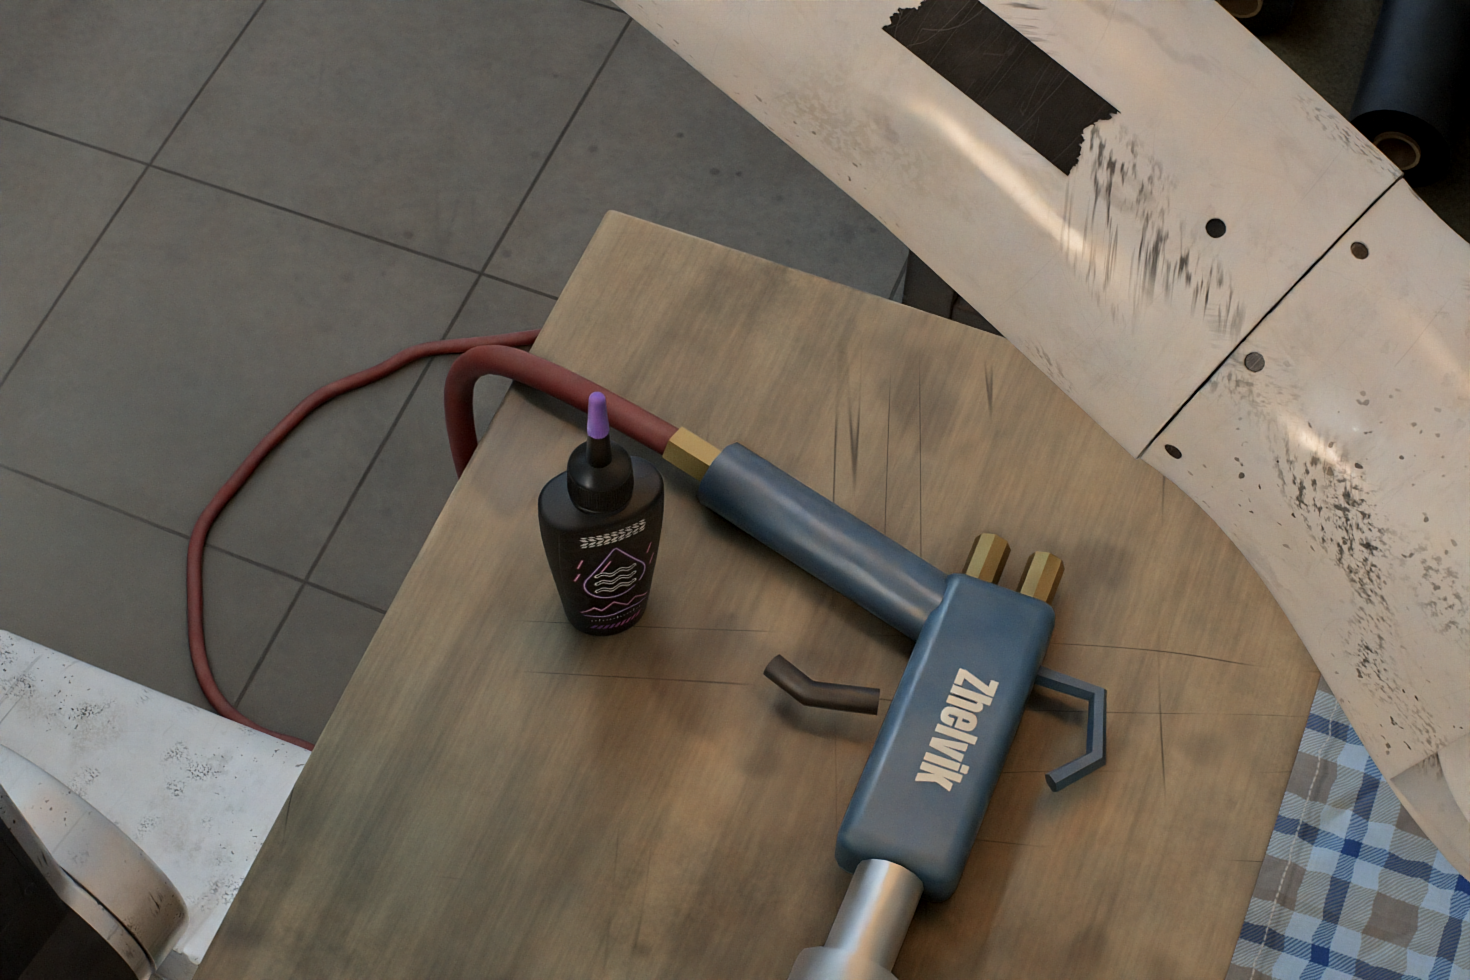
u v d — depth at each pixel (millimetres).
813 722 854
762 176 2089
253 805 1349
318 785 836
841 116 456
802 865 824
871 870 793
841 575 863
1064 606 881
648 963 803
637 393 928
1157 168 437
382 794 835
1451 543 421
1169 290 438
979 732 819
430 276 2023
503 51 2163
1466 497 420
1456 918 813
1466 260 444
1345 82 1931
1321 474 436
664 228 972
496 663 864
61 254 2030
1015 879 822
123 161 2087
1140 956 807
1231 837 832
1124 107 438
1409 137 1818
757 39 453
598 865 822
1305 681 866
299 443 1930
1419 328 431
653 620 875
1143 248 438
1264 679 866
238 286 2014
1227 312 436
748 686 861
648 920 811
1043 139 440
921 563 862
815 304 953
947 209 456
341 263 2029
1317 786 842
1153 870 824
